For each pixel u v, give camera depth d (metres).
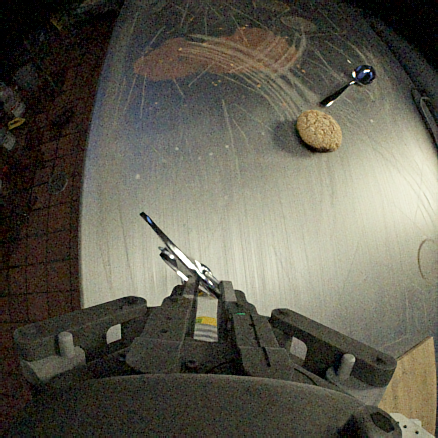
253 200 0.331
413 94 0.365
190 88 0.358
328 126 0.320
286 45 0.379
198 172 0.336
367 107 0.359
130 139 0.344
